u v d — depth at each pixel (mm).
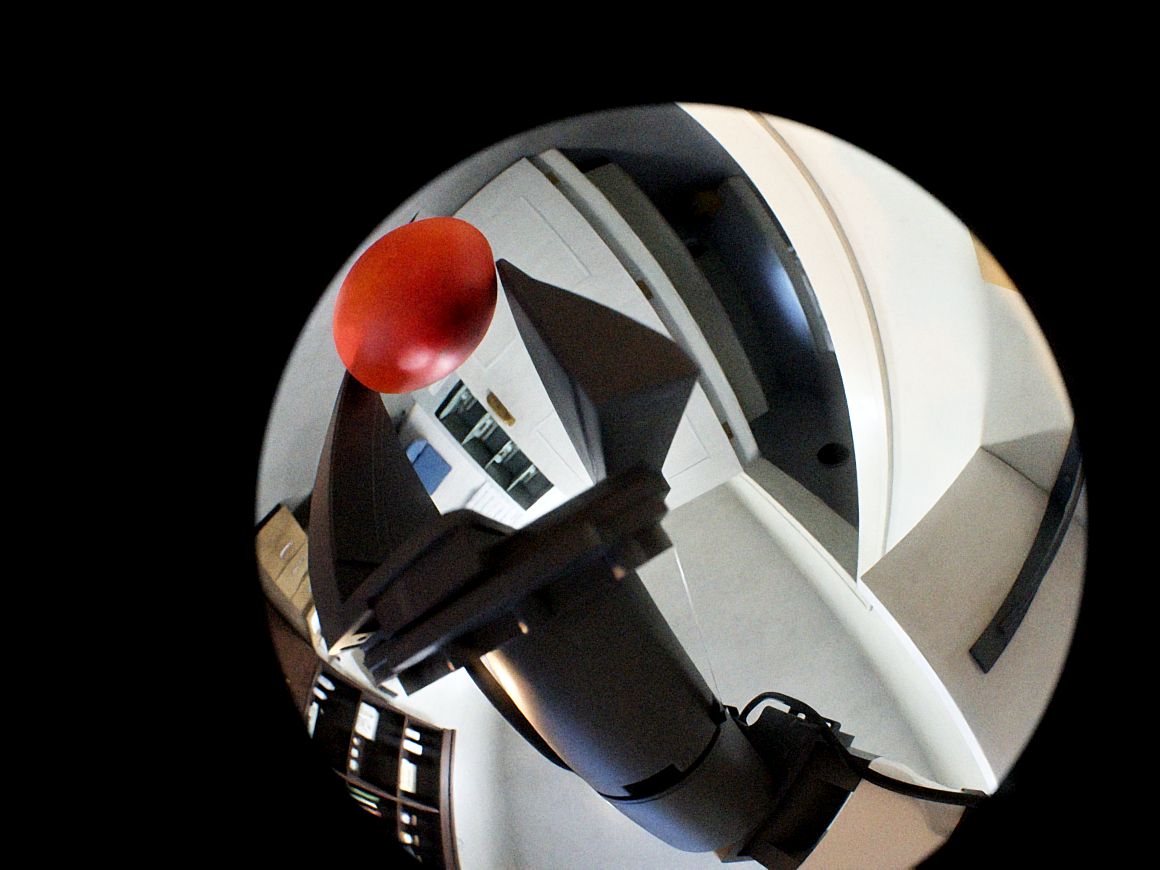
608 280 728
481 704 1748
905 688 579
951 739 279
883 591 153
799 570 1504
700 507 2461
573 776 1214
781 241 1354
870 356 226
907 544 160
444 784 711
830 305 224
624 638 58
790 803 62
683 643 1626
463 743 1279
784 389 3180
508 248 527
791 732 84
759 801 54
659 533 52
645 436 56
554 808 1036
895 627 138
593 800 1036
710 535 2154
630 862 633
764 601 1525
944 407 172
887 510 387
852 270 149
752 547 1846
